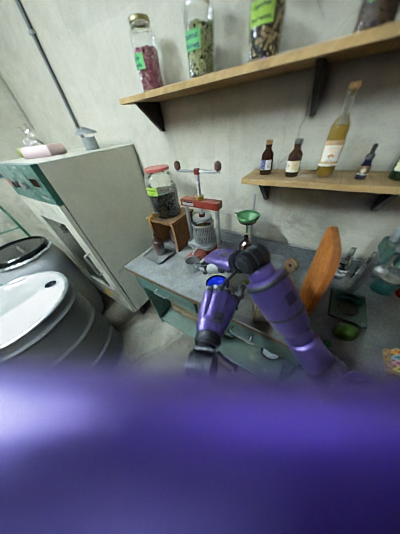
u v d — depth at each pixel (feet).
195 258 3.467
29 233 6.507
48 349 3.128
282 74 2.066
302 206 2.857
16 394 0.196
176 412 0.167
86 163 3.281
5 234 5.992
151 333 5.532
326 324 2.390
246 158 2.856
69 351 3.448
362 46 1.371
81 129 3.482
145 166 4.167
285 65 1.648
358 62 1.742
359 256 2.868
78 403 0.182
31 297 3.453
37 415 0.175
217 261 2.183
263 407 0.165
